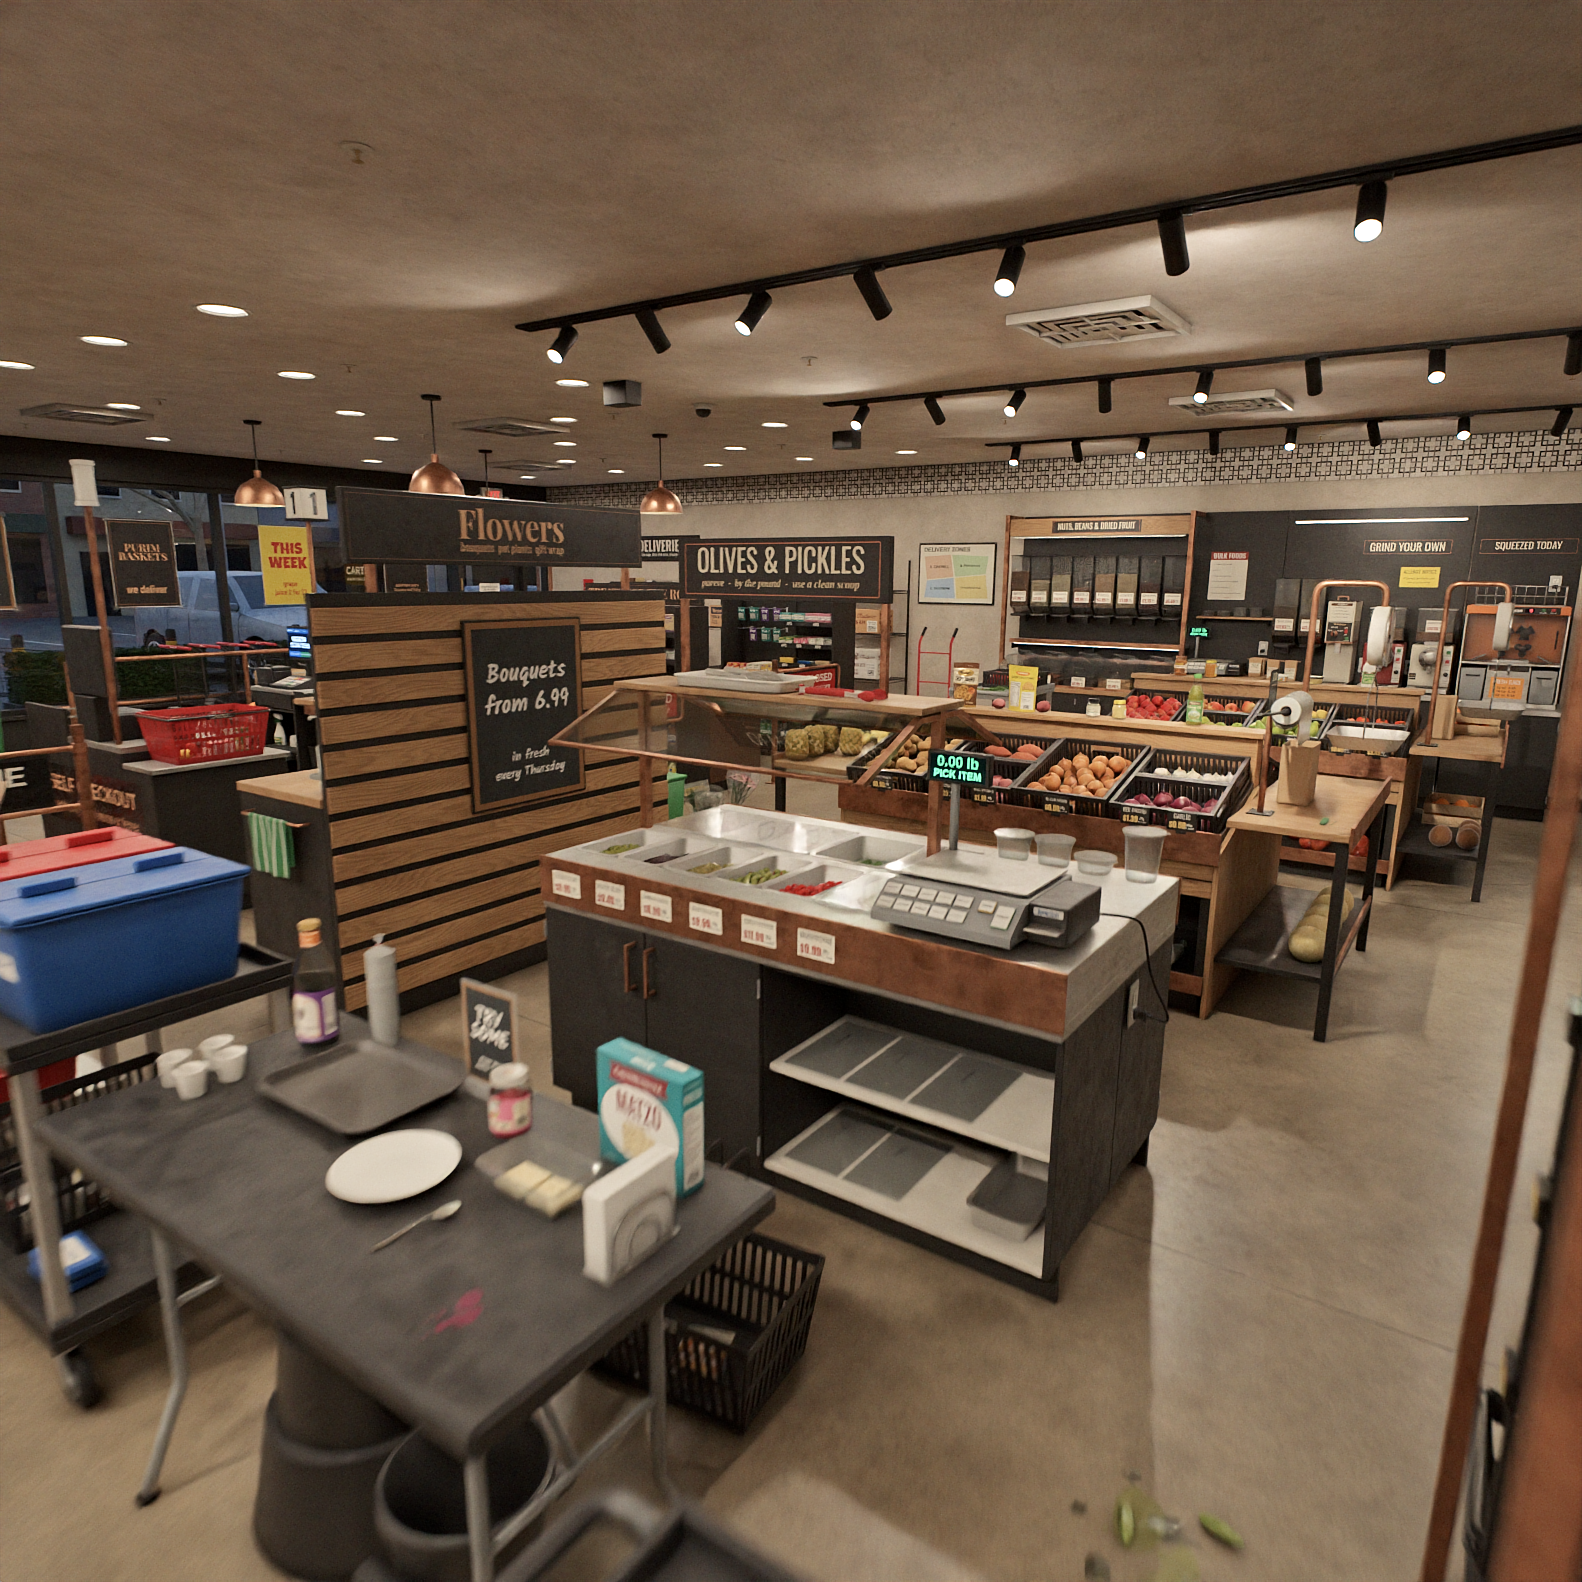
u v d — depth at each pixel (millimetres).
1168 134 2576
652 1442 1740
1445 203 3030
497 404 6807
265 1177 1671
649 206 3113
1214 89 2337
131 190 3019
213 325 4677
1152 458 9090
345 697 3673
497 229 3334
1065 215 3159
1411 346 4824
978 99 2396
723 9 2024
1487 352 5000
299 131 2603
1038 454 9316
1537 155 2683
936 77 2292
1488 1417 1726
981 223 3237
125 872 2246
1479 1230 1296
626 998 3037
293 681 7510
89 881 2179
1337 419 7130
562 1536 821
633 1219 1461
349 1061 2061
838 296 4098
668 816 5194
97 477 9199
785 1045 2876
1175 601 8903
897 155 2719
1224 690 6673
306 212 3191
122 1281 2230
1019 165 2778
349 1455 1774
